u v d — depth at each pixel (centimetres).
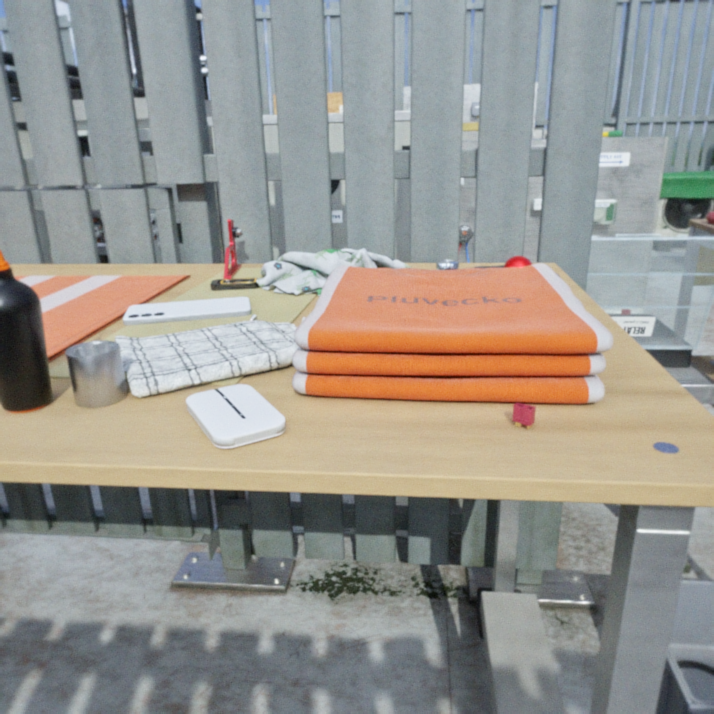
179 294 94.2
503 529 123.3
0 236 121.4
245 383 59.1
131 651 129.4
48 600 144.5
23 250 122.0
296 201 113.2
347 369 53.0
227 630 134.4
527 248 303.8
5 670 125.5
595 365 51.4
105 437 48.9
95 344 56.4
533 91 102.9
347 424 50.1
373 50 103.1
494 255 113.0
